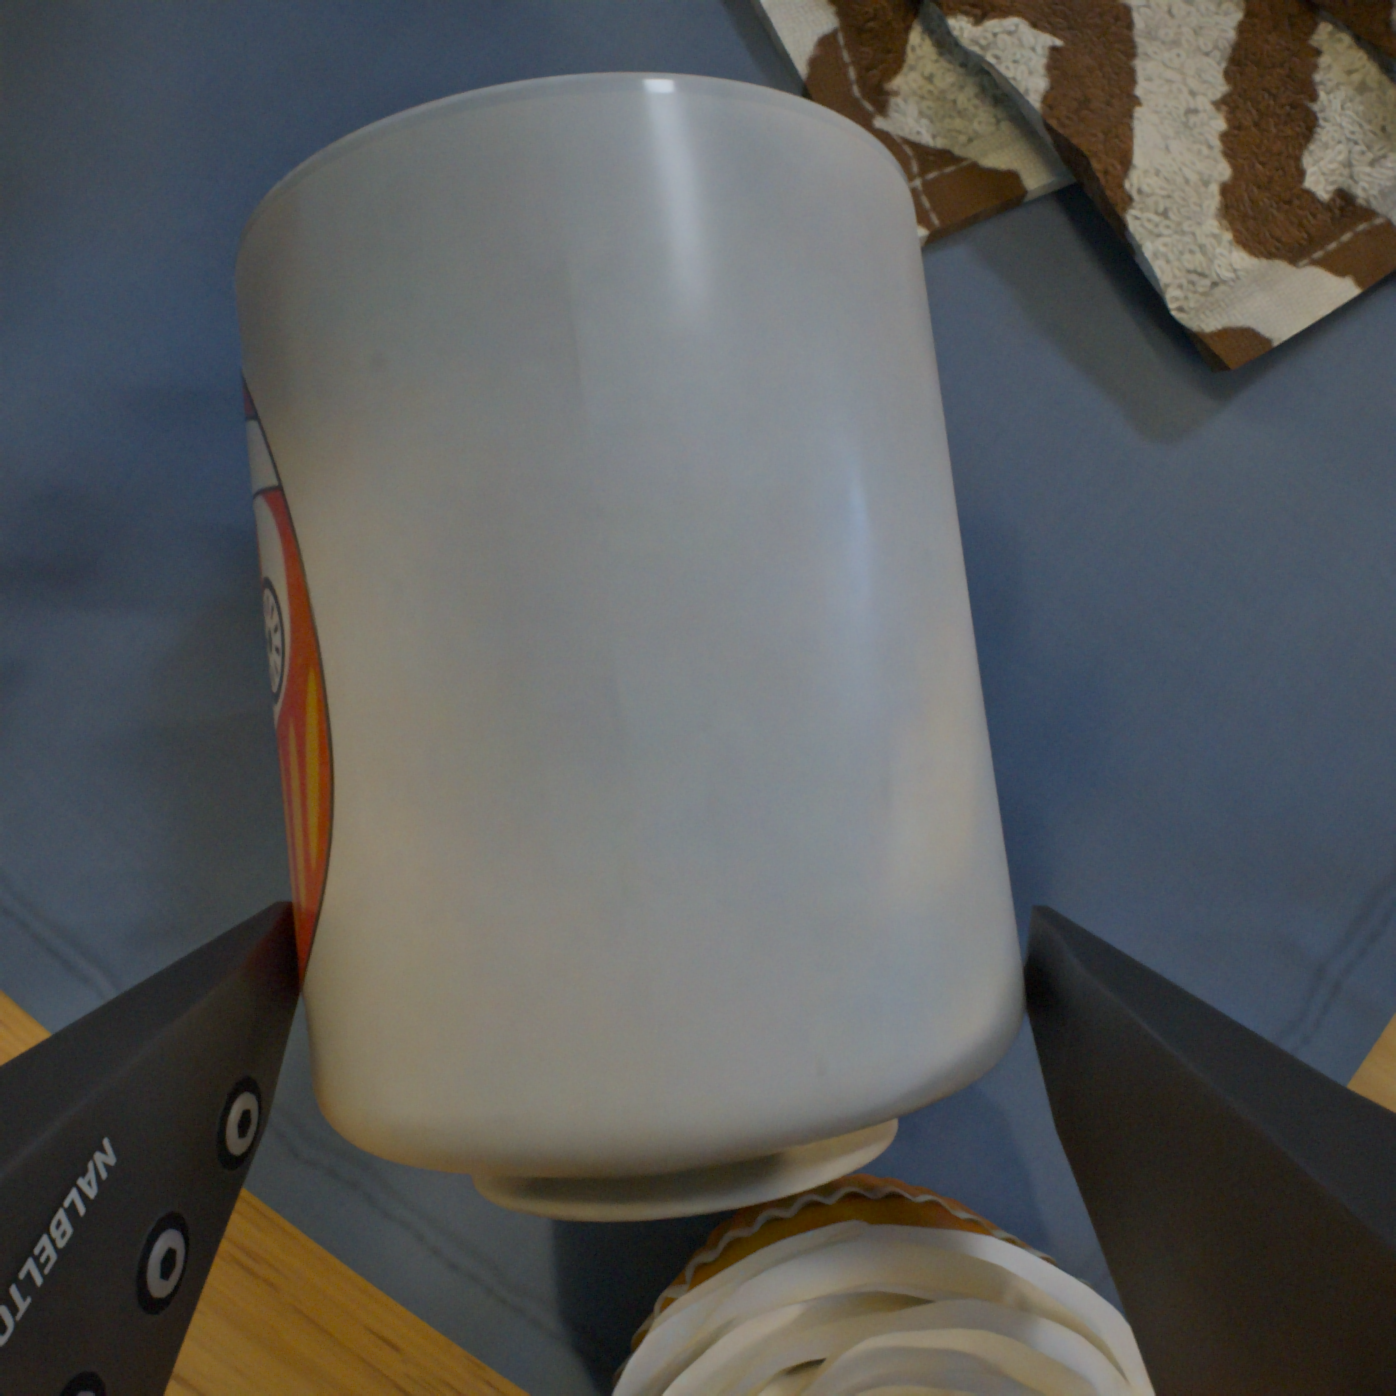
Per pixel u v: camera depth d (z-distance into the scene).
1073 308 0.176
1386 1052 0.167
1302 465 0.174
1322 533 0.173
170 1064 0.096
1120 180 0.162
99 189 0.179
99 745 0.172
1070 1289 0.129
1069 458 0.174
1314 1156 0.079
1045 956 0.119
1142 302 0.176
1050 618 0.172
